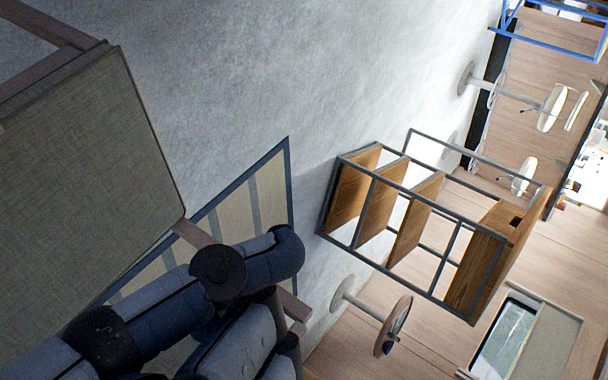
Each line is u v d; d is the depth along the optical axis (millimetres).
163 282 116
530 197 4983
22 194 724
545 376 3704
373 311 3741
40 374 97
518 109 4535
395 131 3319
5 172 688
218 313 159
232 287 120
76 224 831
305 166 2476
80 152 774
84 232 853
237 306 132
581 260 4469
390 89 2943
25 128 685
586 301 4172
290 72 2019
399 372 3752
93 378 101
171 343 115
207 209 1945
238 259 123
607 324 4021
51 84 700
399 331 3894
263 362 126
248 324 124
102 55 740
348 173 2793
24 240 762
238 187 2057
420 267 4427
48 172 743
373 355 3590
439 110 3936
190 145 1713
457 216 2413
